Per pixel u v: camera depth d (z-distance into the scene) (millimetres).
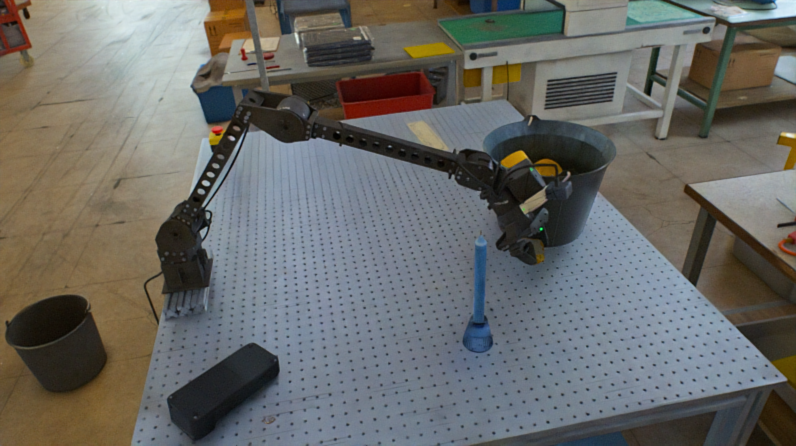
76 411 2083
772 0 3403
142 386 2165
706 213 1731
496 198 1113
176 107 4675
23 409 2107
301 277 1395
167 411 1075
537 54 3160
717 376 1064
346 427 1020
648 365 1096
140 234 3072
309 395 1086
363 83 3632
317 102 4508
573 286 1304
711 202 1652
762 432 1837
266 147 2043
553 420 1005
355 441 995
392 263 1419
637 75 4632
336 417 1040
